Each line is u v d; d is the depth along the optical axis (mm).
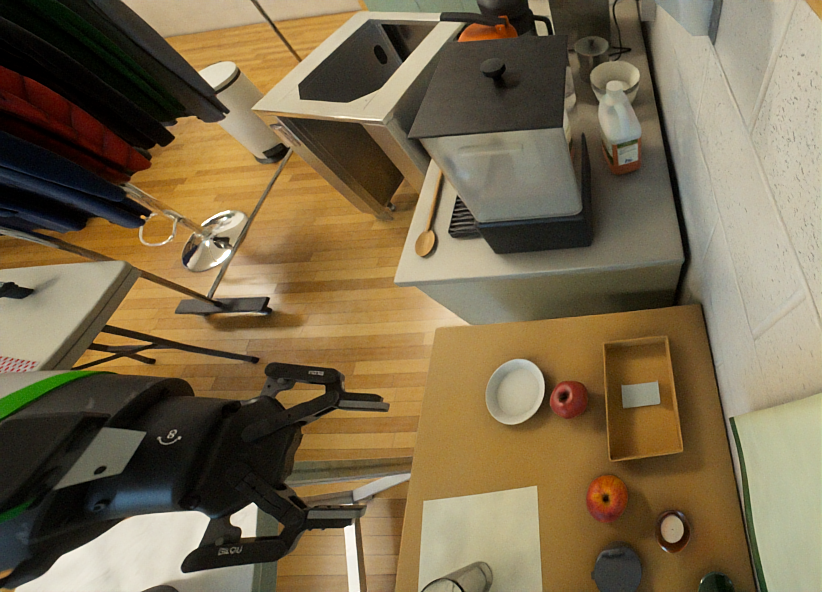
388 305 1621
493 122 541
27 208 924
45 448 145
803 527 270
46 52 828
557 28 1289
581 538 538
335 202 1970
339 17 3295
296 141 1332
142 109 1057
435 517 544
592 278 924
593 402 669
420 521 539
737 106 472
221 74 1784
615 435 633
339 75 1482
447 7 2919
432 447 610
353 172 1616
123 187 1348
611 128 896
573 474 595
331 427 1297
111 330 992
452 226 889
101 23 1001
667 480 593
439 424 634
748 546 541
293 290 1639
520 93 583
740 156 476
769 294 411
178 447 201
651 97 1218
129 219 1010
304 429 1282
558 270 837
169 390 228
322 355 1465
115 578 464
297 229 1852
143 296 1561
